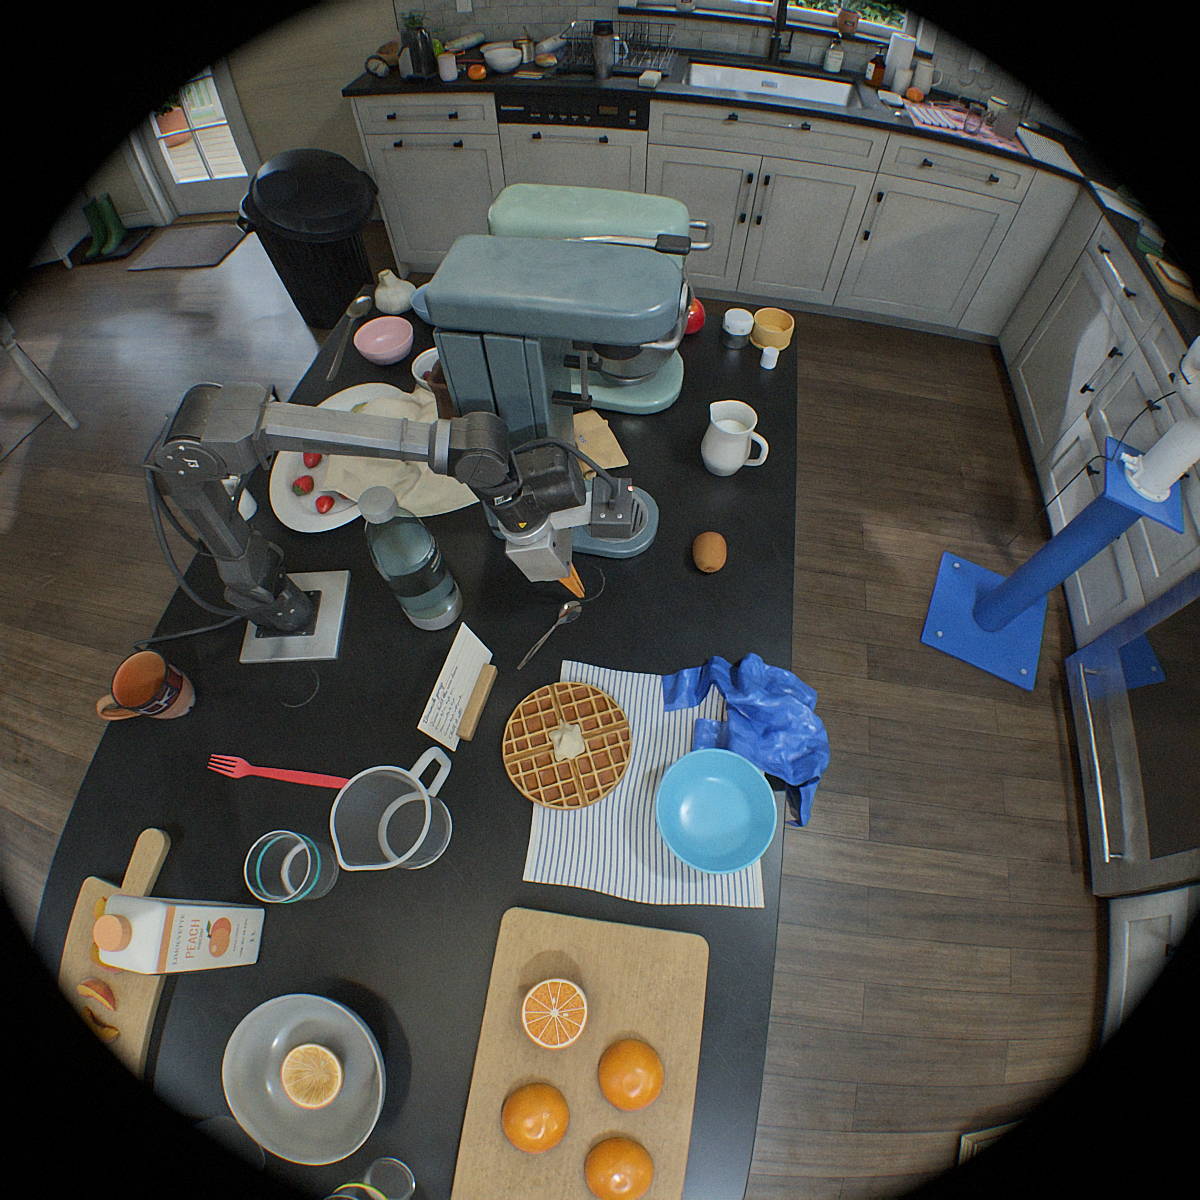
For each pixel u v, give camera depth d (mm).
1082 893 1486
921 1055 1316
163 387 2482
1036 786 1640
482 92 1972
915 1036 1339
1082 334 1869
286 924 684
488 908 699
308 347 2579
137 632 1887
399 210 2486
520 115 2053
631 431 1072
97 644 1864
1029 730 1723
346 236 2211
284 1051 603
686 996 634
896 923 1476
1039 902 1483
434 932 685
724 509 987
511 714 817
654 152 2108
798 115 1873
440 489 1006
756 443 1058
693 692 818
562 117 2041
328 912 693
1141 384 1548
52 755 1671
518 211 831
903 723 1742
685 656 859
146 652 755
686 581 920
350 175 2196
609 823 747
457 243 609
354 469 994
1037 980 1384
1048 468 2025
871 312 2617
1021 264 2167
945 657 1844
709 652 862
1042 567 1563
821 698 1782
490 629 880
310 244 2234
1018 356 2296
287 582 805
